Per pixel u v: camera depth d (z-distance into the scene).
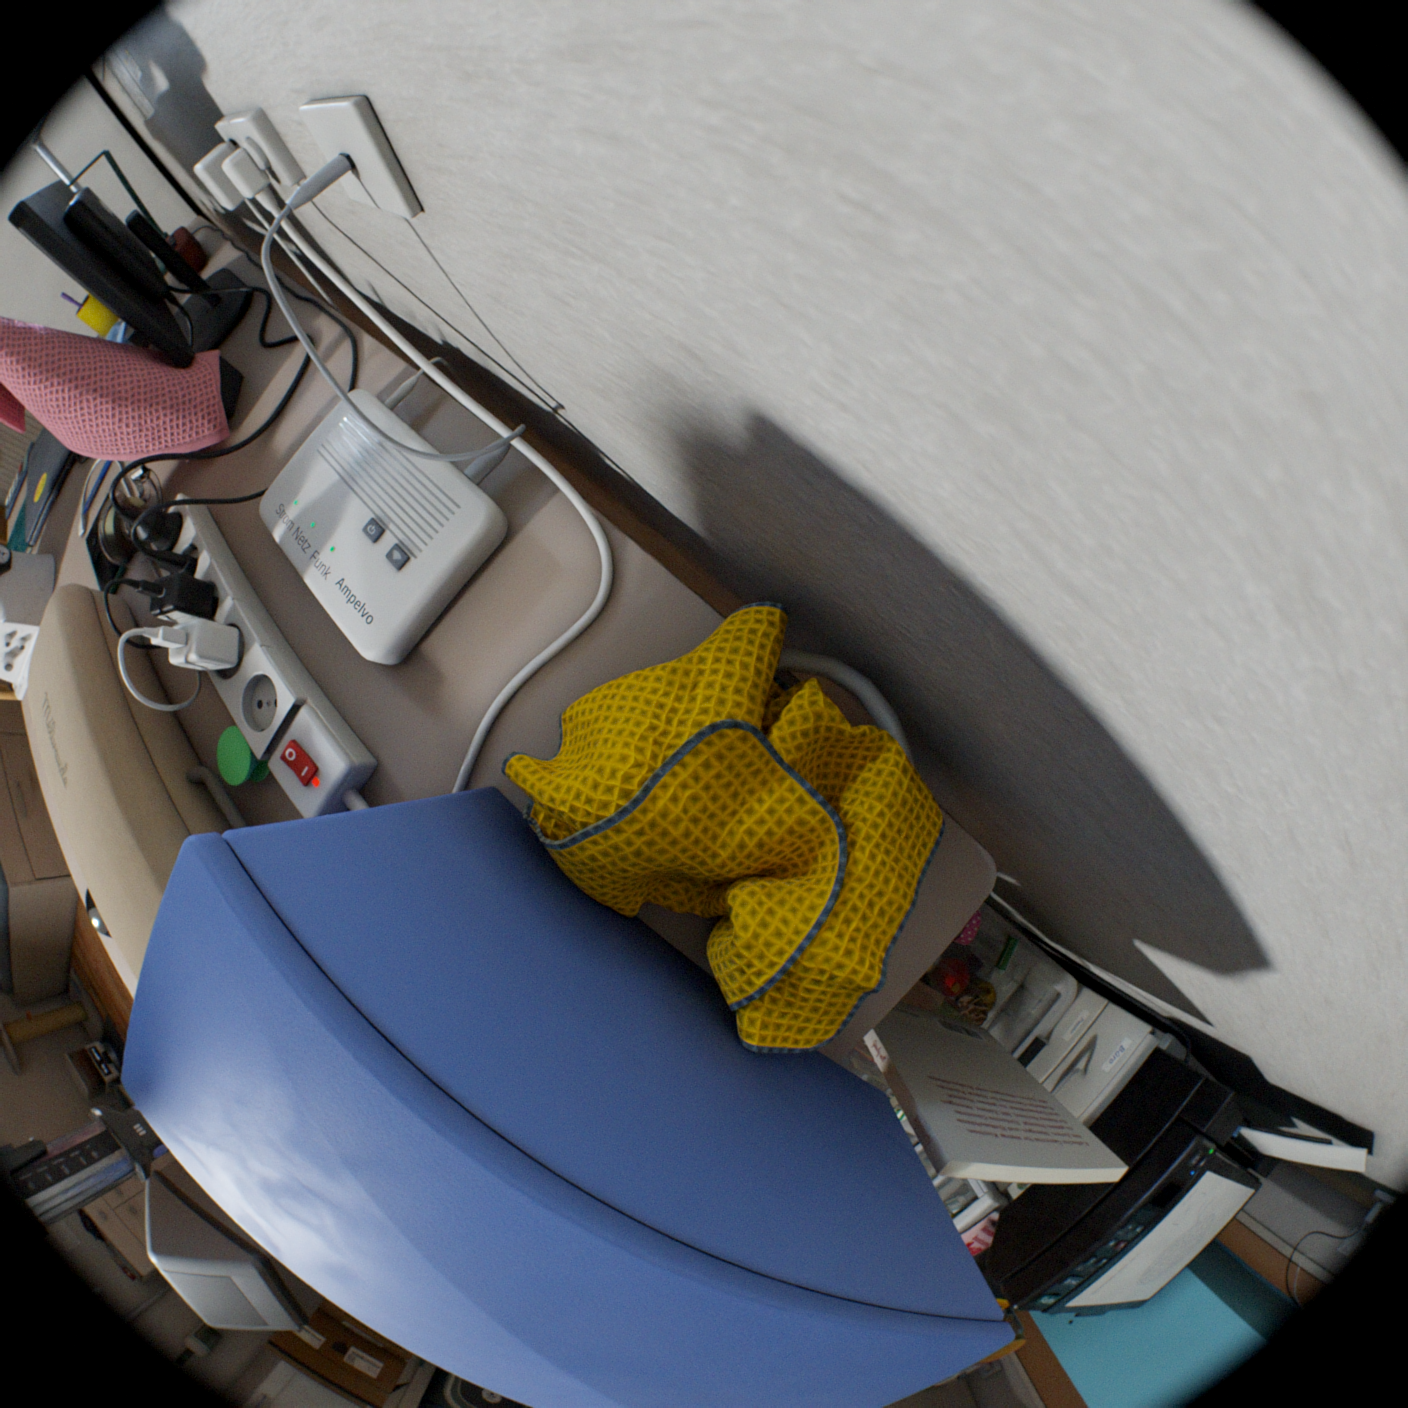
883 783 0.269
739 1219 0.107
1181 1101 0.270
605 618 0.320
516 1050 0.127
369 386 0.344
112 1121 0.106
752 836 0.247
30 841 0.788
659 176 0.096
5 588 0.242
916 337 0.098
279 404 0.338
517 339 0.255
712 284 0.126
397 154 0.131
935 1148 0.242
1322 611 0.056
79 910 0.965
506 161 0.114
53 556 0.339
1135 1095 0.329
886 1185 0.165
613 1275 0.076
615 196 0.111
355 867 0.142
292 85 0.085
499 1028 0.131
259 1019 0.084
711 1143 0.140
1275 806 0.099
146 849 0.205
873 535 0.187
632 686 0.274
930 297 0.085
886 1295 0.088
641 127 0.081
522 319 0.226
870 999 0.293
